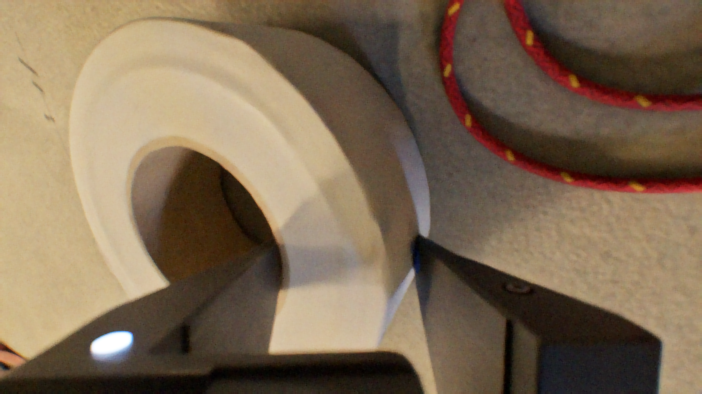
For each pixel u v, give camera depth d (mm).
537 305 66
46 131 255
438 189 140
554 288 134
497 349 65
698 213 106
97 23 191
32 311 421
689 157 102
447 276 91
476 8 112
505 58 113
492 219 135
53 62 221
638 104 99
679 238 111
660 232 112
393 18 124
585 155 114
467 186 134
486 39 114
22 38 226
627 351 54
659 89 100
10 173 308
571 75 104
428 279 108
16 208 330
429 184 141
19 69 241
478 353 73
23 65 237
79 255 307
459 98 120
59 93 230
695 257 111
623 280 122
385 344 184
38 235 330
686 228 109
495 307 66
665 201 109
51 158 266
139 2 172
